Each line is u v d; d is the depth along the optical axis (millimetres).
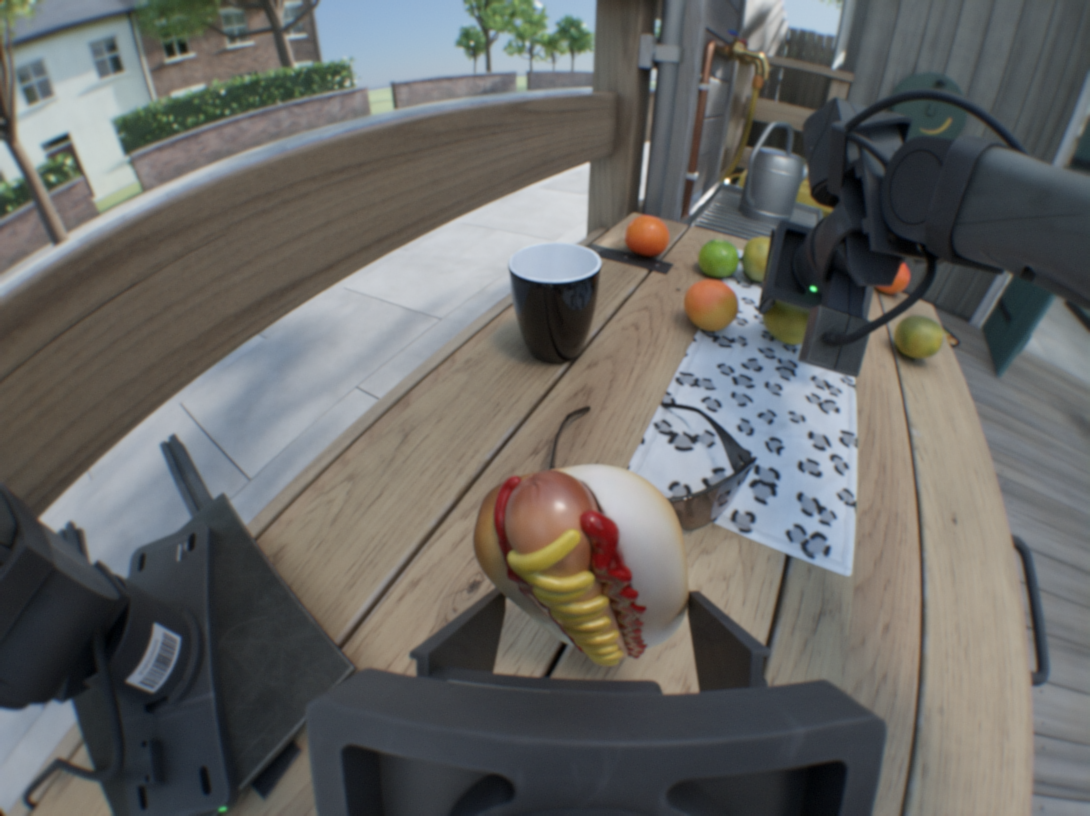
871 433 346
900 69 1249
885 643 209
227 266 225
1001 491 967
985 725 155
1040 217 97
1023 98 992
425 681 68
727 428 347
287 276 274
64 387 143
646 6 523
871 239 201
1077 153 934
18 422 119
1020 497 944
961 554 249
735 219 1058
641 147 741
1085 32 630
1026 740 139
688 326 461
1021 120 1056
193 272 204
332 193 280
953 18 967
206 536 214
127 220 157
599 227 835
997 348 1464
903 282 533
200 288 212
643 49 564
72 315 139
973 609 215
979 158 118
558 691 75
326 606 226
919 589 234
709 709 59
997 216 116
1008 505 926
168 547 203
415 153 337
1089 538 795
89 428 163
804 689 61
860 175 200
